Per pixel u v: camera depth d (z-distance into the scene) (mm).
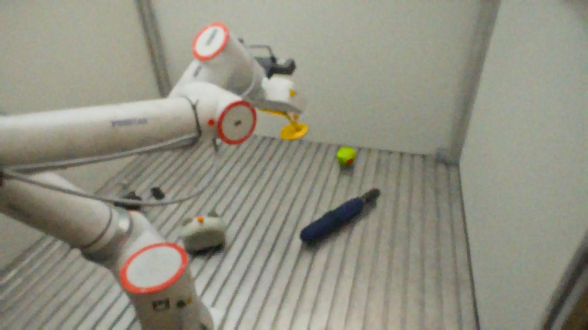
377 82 1280
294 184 1257
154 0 1347
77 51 1126
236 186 1260
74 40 1112
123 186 1274
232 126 622
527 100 690
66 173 1142
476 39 1089
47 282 956
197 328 750
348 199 1181
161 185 1291
